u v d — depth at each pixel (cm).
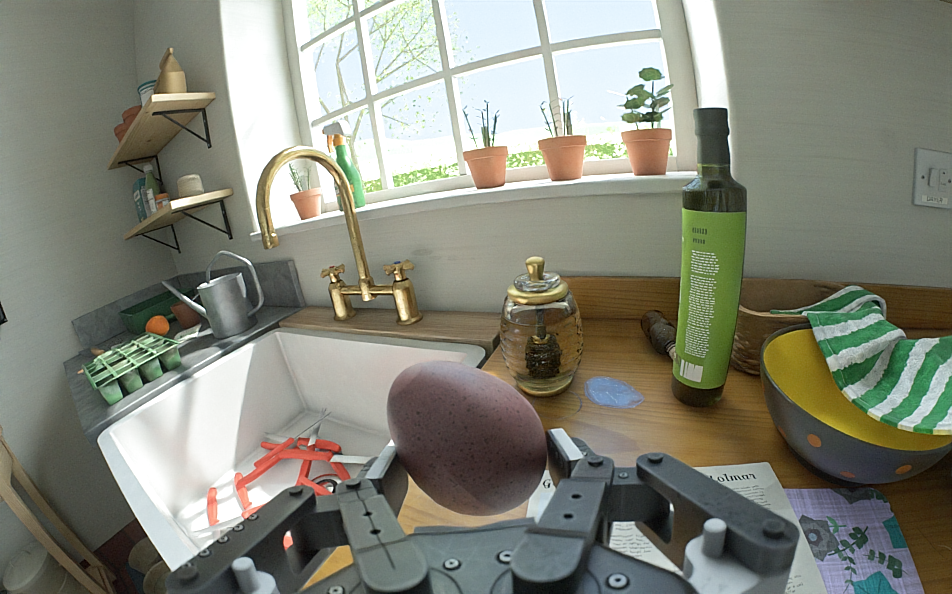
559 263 57.5
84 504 82.2
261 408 73.3
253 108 83.1
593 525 6.3
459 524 25.2
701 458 26.0
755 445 25.2
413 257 69.8
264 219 47.4
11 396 62.9
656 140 48.2
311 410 84.3
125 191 102.9
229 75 74.0
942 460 13.5
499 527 7.8
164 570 90.3
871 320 22.5
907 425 14.2
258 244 91.4
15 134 57.0
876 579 10.1
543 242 57.2
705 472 24.3
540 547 5.5
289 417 80.4
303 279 87.8
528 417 13.3
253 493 58.5
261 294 76.9
